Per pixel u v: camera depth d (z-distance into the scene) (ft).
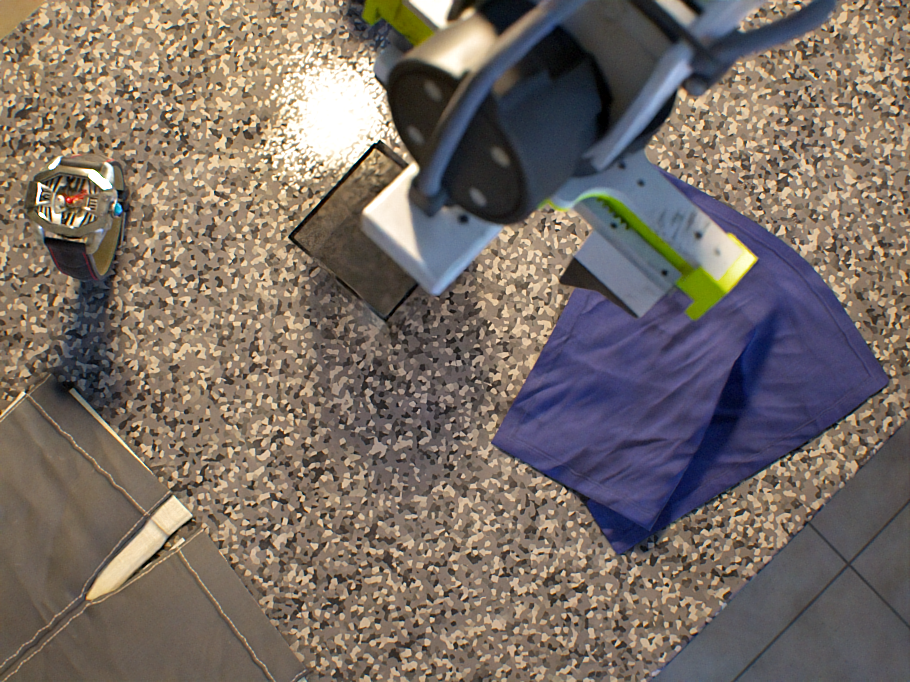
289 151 2.674
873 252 2.664
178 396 2.610
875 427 2.618
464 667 2.549
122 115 2.683
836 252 2.663
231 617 2.534
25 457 2.569
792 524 2.591
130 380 2.613
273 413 2.608
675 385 2.607
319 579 2.567
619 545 2.578
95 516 2.556
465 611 2.563
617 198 1.600
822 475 2.604
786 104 2.702
